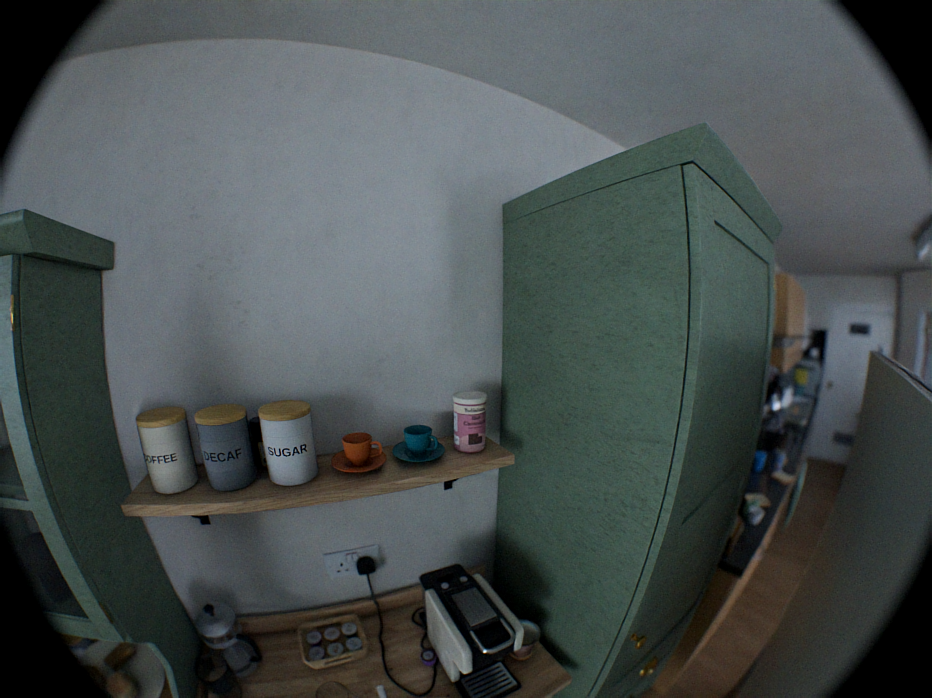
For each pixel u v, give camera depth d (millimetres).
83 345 319
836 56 252
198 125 432
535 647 594
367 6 428
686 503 431
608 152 986
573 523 591
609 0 389
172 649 327
